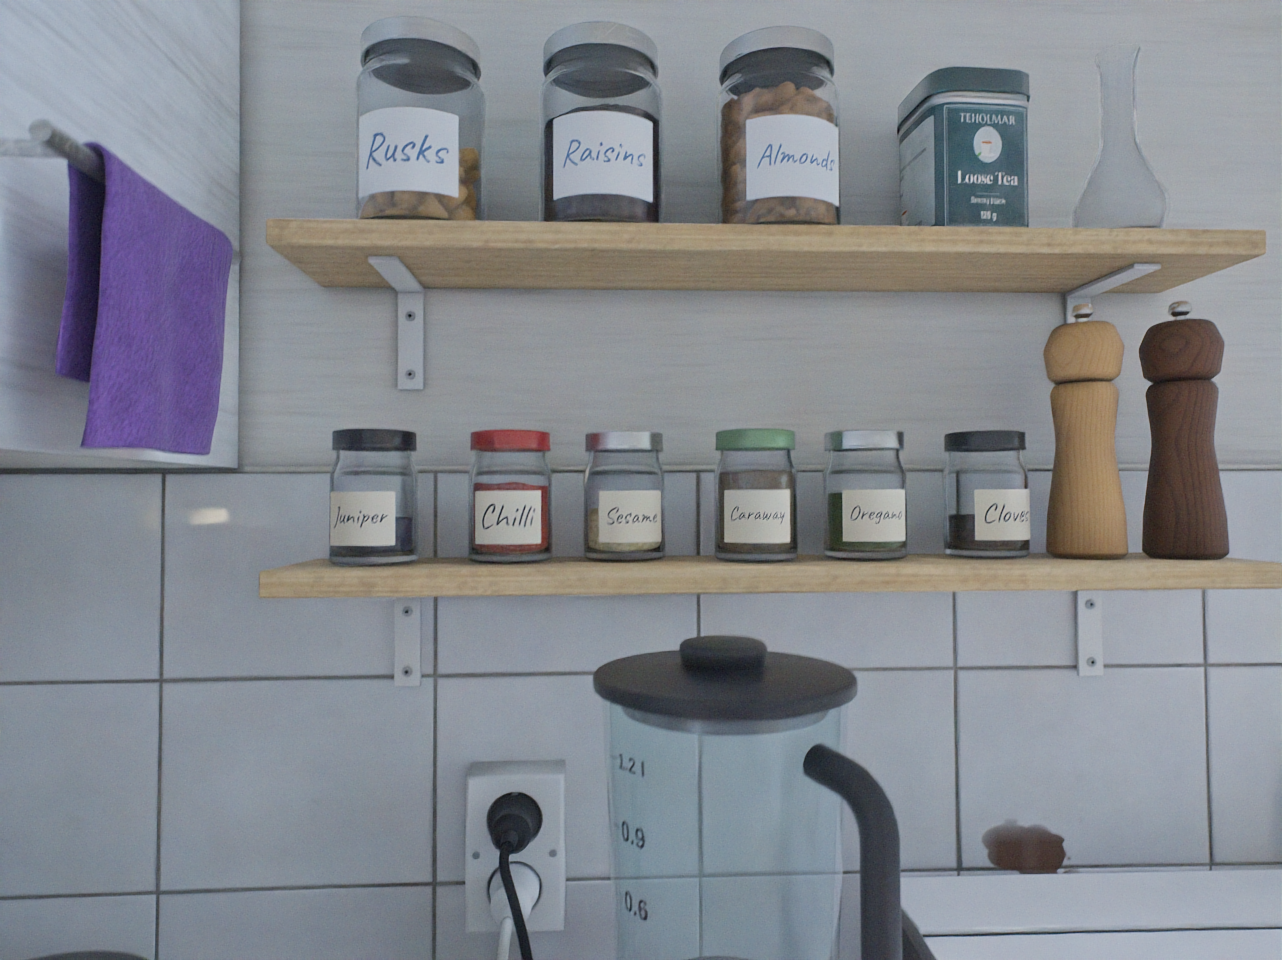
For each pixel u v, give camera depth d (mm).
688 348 690
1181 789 693
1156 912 563
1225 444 711
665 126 693
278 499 662
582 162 584
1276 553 703
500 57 688
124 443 405
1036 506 693
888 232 583
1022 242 588
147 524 657
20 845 646
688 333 690
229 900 653
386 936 658
